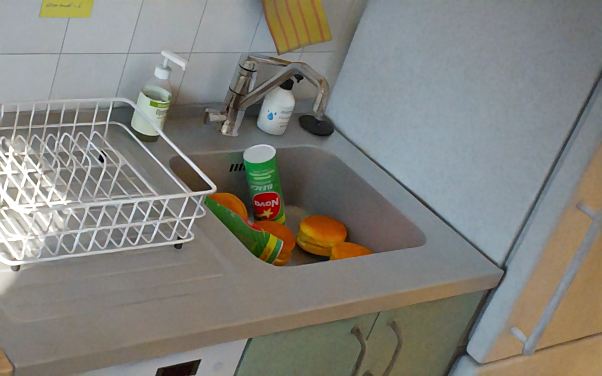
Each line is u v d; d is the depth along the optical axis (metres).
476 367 2.245
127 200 1.729
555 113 2.048
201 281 1.827
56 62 2.046
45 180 1.955
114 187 2.003
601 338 2.497
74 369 1.577
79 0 1.995
